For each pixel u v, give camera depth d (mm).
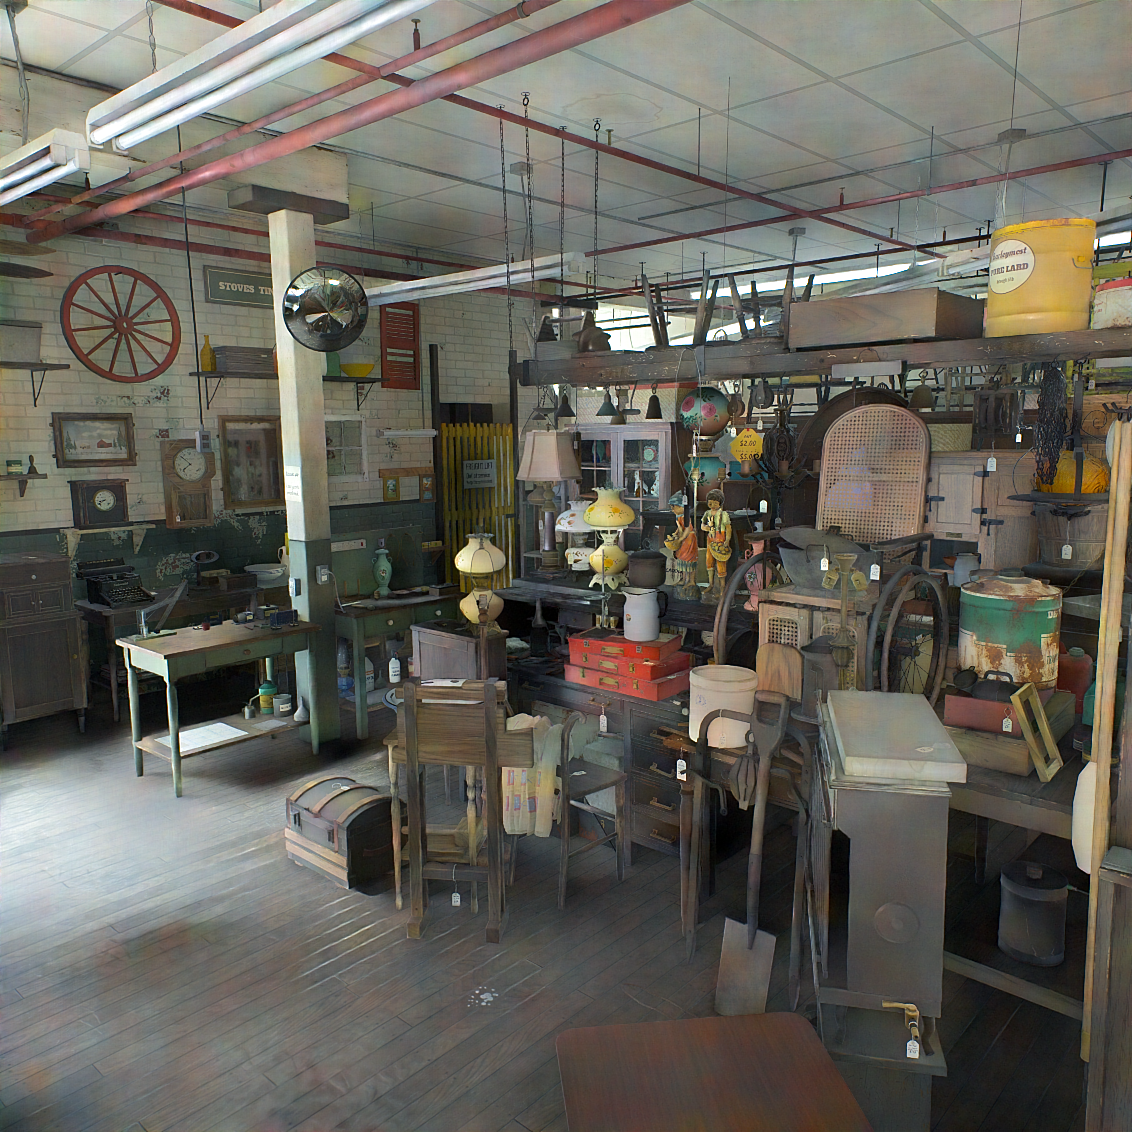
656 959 3279
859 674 3242
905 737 2276
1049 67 4254
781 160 5593
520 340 9142
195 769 5187
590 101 4537
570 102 4547
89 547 6341
